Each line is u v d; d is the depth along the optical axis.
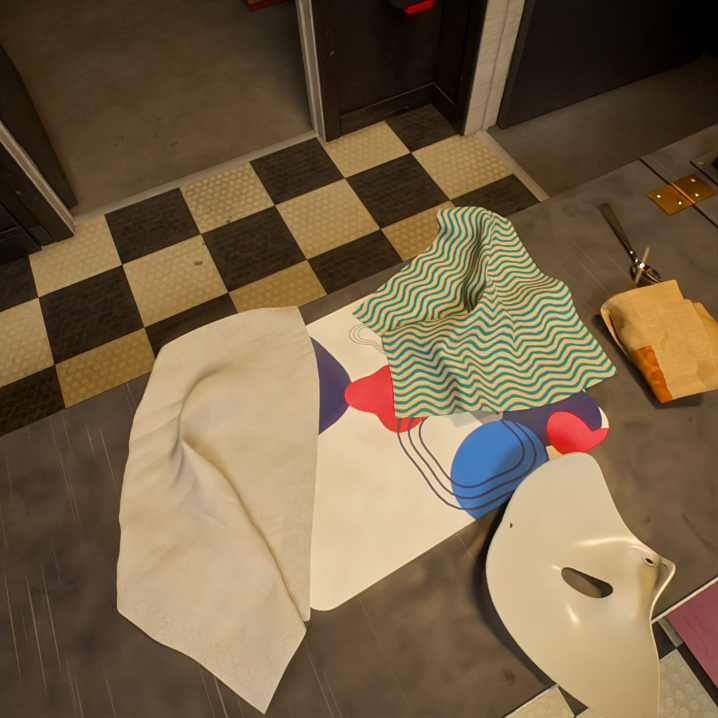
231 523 0.414
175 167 2.013
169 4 2.586
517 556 0.394
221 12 2.535
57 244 1.842
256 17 2.503
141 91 2.252
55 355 1.619
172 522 0.430
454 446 0.456
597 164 1.945
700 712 1.127
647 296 0.480
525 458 0.449
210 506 0.421
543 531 0.414
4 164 1.543
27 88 2.290
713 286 0.533
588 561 0.406
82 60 2.379
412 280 0.541
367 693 0.373
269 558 0.404
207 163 2.018
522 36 1.733
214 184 1.961
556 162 1.957
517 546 0.396
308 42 1.745
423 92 2.082
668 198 0.591
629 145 1.988
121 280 1.754
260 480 0.446
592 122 2.059
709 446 0.452
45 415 1.521
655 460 0.448
